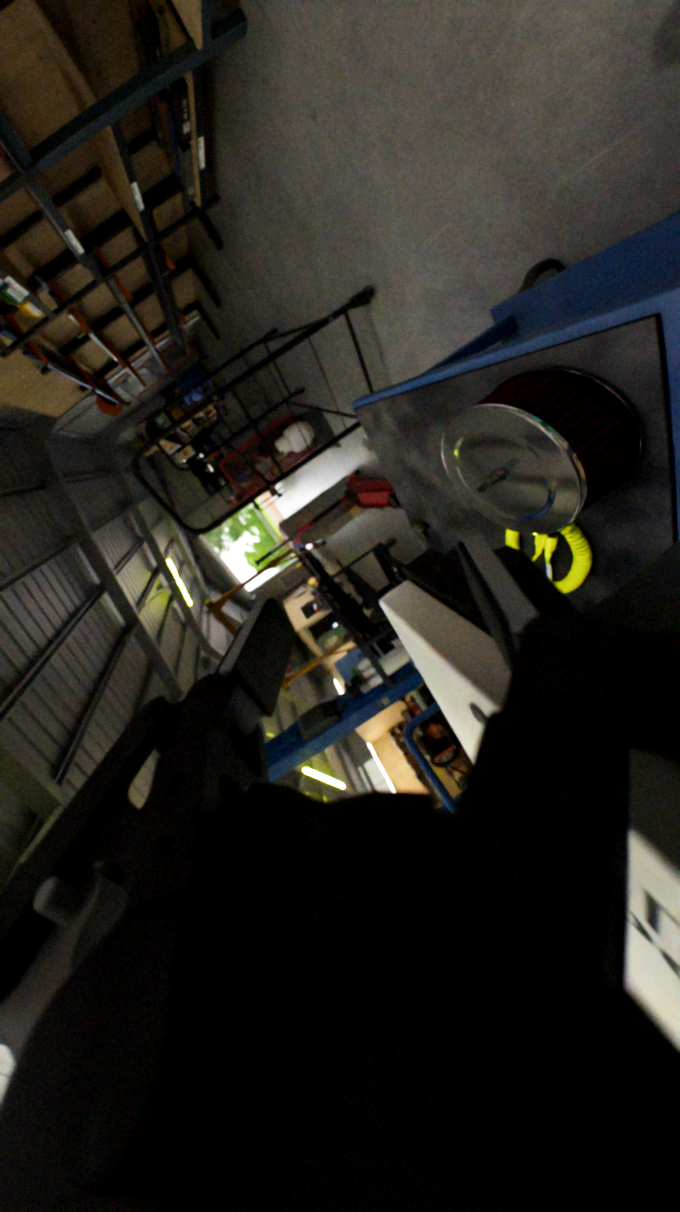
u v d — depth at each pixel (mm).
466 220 710
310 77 781
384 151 760
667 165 415
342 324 1443
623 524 293
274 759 2760
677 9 326
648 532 275
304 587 14788
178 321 2819
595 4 371
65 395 3502
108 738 3627
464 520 554
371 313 1225
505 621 53
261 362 1168
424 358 1137
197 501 13172
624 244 419
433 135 647
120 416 6490
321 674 13556
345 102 753
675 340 188
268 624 106
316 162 958
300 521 2844
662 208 446
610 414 232
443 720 4099
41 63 996
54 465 4154
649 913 57
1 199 961
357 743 10210
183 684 6621
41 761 2601
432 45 542
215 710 71
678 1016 90
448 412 422
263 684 92
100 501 5997
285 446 2864
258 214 1420
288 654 110
